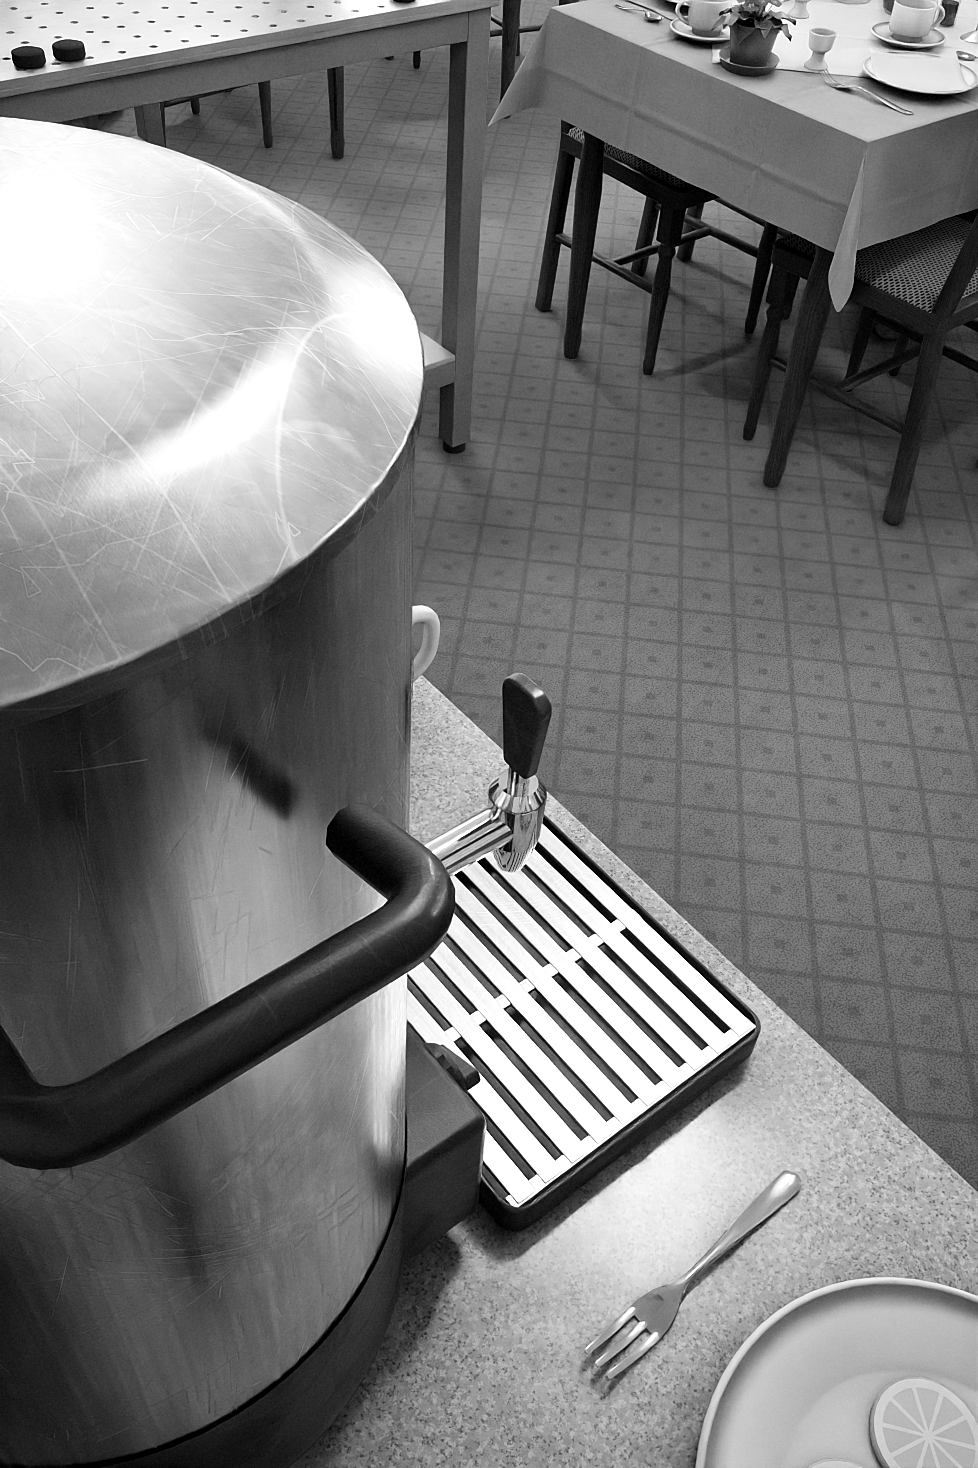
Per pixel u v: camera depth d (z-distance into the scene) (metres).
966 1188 0.661
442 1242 0.627
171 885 0.260
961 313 2.386
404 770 0.350
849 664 2.326
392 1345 0.592
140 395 0.240
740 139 2.313
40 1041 0.269
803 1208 0.649
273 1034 0.236
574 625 2.365
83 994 0.265
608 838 2.002
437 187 3.747
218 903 0.274
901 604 2.458
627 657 2.309
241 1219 0.370
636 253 3.021
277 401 0.249
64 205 0.293
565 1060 0.674
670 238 2.776
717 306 3.301
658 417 2.899
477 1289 0.612
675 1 2.548
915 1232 0.643
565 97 2.609
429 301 3.241
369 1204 0.461
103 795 0.232
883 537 2.612
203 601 0.222
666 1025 0.693
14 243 0.276
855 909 1.926
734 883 1.950
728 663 2.311
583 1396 0.580
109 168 0.313
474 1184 0.588
